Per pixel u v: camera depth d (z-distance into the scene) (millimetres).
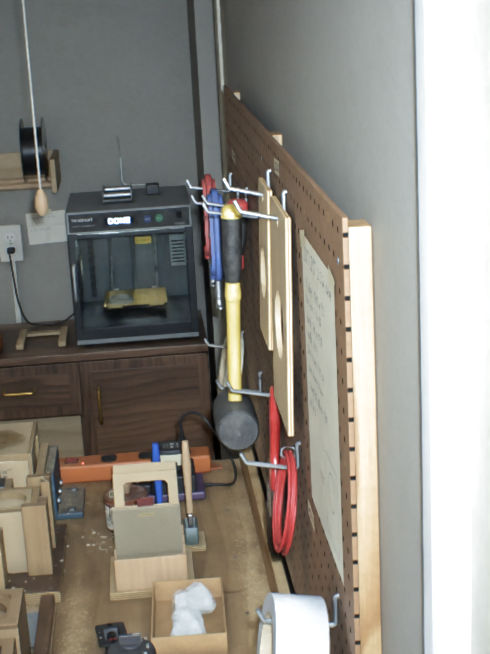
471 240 706
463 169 704
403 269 890
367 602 1084
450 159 706
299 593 1522
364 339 1020
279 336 1418
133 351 3697
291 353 1321
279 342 1415
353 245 999
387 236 940
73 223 3609
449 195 711
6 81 3859
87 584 1973
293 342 1385
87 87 3886
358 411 1036
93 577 1995
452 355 737
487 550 720
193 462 2314
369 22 945
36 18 3818
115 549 1940
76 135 3922
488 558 719
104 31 3846
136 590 1920
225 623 1764
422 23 714
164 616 1856
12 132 3902
